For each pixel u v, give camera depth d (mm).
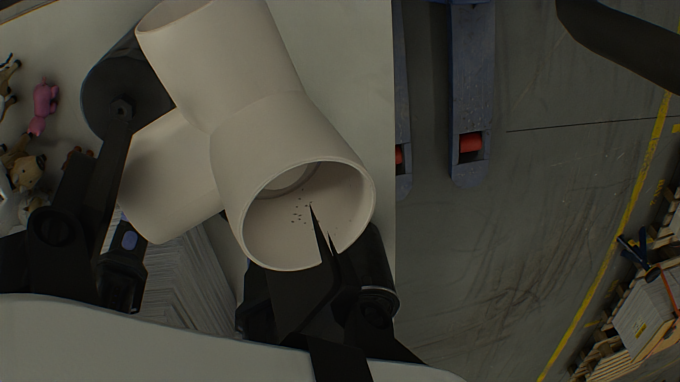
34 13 318
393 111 453
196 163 119
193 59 99
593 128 1606
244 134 104
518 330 2533
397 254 1894
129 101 264
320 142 98
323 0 370
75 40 347
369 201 112
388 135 470
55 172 434
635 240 2171
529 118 1538
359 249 482
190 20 92
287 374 58
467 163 1537
